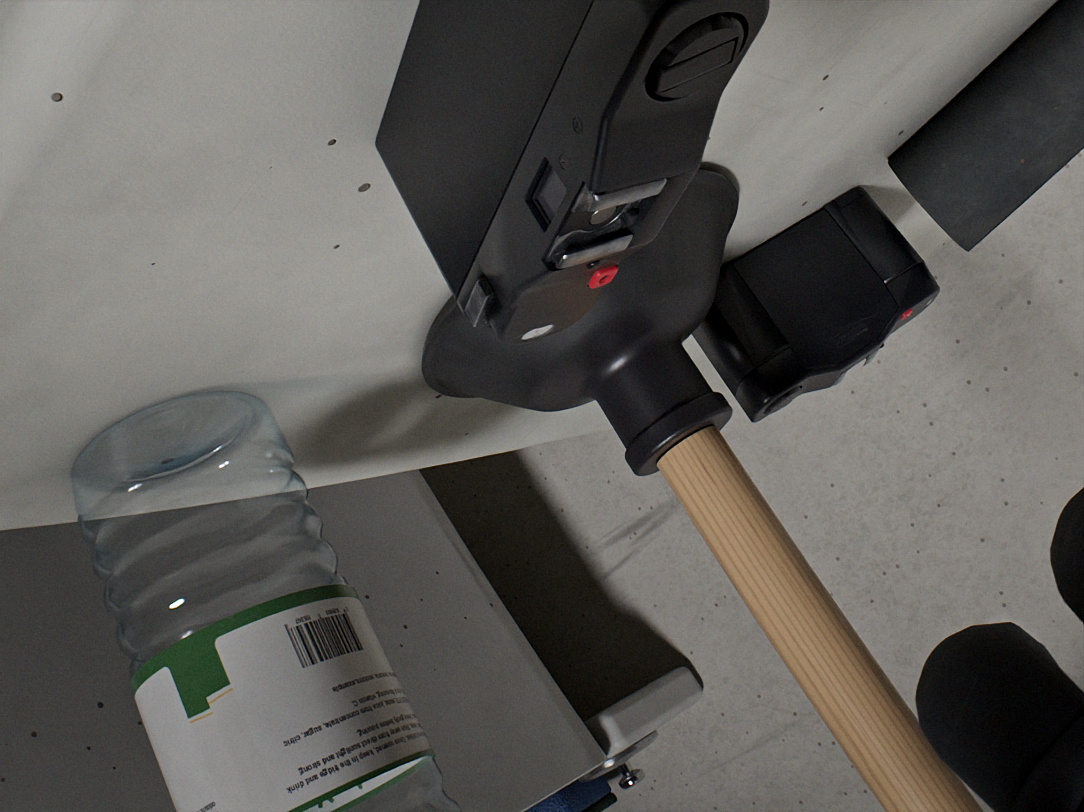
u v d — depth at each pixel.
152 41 0.172
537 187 0.178
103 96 0.173
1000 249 0.651
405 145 0.214
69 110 0.171
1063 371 0.610
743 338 0.398
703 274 0.329
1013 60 0.416
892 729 0.249
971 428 0.634
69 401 0.231
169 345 0.239
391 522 0.636
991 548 0.606
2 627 0.406
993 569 0.602
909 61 0.376
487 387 0.320
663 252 0.314
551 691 0.598
